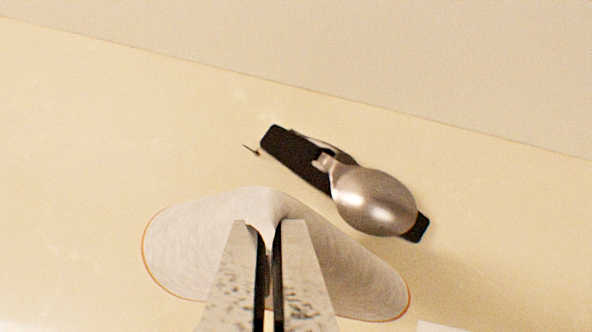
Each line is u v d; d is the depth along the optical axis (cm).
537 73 28.5
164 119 35.4
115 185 32.6
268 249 8.9
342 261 13.2
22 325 28.0
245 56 35.3
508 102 32.1
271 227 9.3
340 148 35.3
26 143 33.6
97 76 36.7
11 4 36.7
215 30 33.2
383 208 30.3
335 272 13.4
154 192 32.6
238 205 11.4
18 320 28.1
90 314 28.6
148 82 36.8
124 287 29.5
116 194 32.3
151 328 28.5
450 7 25.4
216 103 36.3
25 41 37.8
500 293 31.0
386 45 29.9
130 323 28.6
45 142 33.8
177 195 32.6
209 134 35.0
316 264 8.6
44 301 28.7
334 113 36.7
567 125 32.8
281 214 10.2
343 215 31.1
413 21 27.2
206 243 13.0
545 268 32.1
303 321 7.0
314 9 28.5
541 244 32.9
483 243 32.6
